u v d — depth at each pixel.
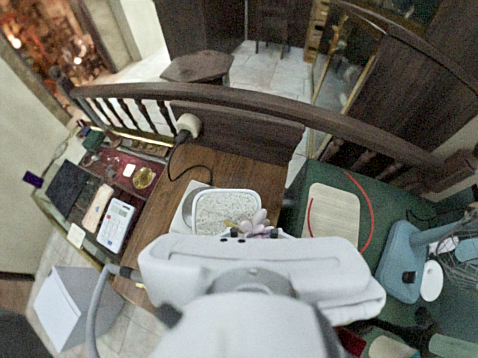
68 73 3.433
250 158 0.497
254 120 0.354
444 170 0.263
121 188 0.647
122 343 0.785
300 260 0.117
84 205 0.601
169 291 0.095
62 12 2.249
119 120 0.657
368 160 0.393
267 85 1.412
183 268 0.093
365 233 0.320
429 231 0.216
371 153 0.369
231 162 0.491
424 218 0.316
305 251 0.126
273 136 0.379
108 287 0.956
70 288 0.624
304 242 0.141
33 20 1.712
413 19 0.299
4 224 0.651
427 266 0.239
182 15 0.990
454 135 0.280
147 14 1.584
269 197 0.437
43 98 0.967
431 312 0.185
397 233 0.279
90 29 1.145
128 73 1.777
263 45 1.981
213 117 0.385
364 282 0.079
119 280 0.328
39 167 1.016
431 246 0.267
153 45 2.014
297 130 0.336
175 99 0.418
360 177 0.391
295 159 1.012
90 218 0.407
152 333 0.866
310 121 0.348
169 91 0.404
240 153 0.489
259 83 1.430
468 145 0.224
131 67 1.877
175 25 1.084
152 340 0.833
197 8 0.922
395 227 0.292
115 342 0.776
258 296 0.054
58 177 0.481
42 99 0.960
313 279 0.090
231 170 0.479
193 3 0.884
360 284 0.079
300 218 0.350
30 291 0.821
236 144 0.455
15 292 0.747
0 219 0.613
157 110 1.290
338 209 0.350
